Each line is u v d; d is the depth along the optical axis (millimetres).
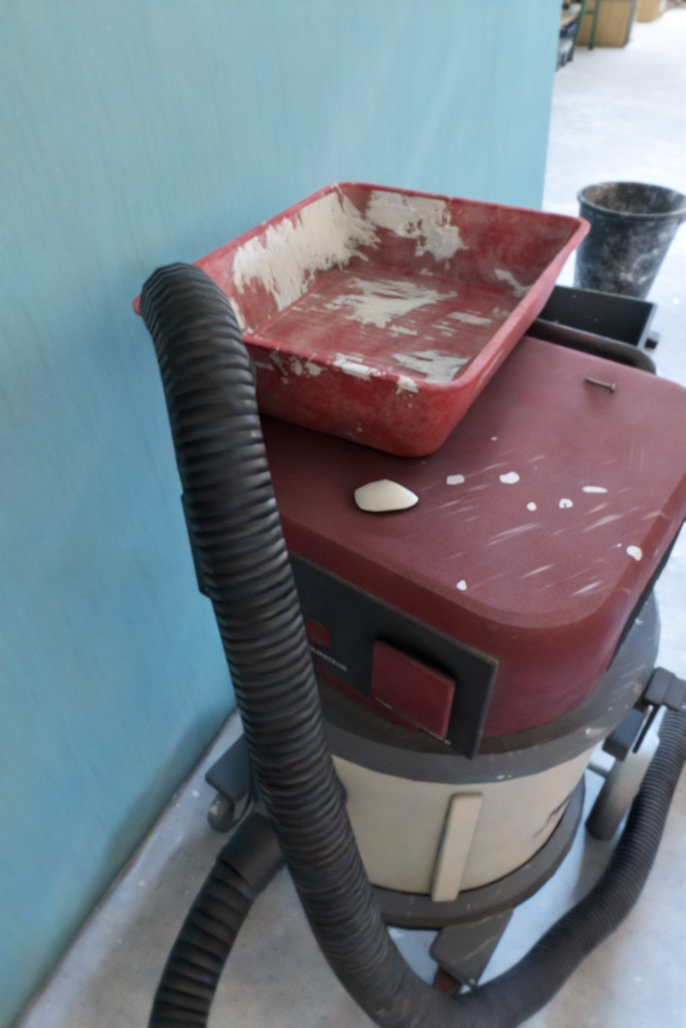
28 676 609
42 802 660
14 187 493
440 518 455
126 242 597
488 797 557
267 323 649
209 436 303
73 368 576
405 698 449
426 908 691
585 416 540
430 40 1036
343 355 605
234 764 825
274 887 810
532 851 706
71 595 633
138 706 762
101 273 580
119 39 544
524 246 670
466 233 691
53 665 633
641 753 777
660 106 3595
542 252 665
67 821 699
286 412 524
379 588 426
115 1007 725
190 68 617
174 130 617
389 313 663
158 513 718
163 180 619
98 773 726
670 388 569
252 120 710
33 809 652
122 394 633
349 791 587
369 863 671
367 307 673
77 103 523
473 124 1273
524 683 413
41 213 517
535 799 590
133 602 714
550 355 611
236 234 729
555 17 1585
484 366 450
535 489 476
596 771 834
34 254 519
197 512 312
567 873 817
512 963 750
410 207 704
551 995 665
